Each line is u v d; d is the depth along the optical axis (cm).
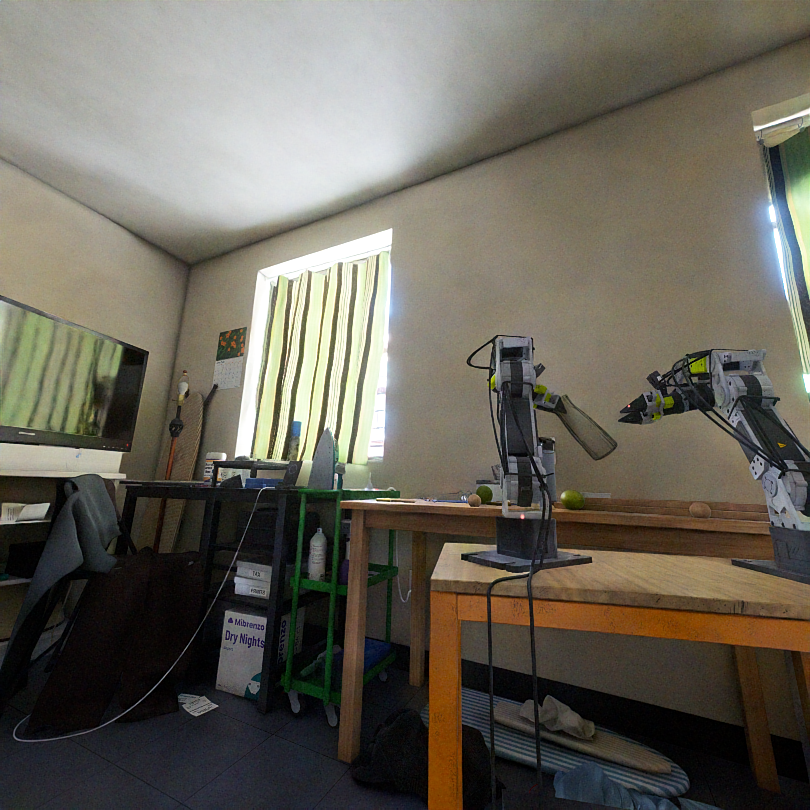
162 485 189.4
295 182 225.3
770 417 68.5
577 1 140.8
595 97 173.6
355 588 122.7
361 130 191.7
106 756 113.8
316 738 122.6
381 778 101.3
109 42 158.4
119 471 256.4
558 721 117.6
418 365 197.8
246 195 236.6
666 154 165.0
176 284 301.7
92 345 218.6
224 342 273.0
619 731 131.1
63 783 103.9
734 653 117.3
